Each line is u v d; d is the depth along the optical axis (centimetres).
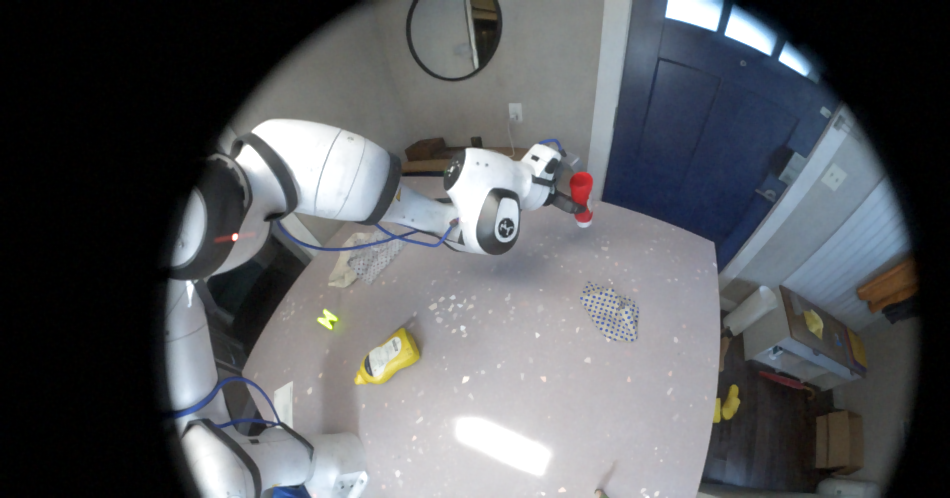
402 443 42.9
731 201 84.6
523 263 64.4
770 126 45.8
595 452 42.7
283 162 10.2
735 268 114.0
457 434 44.4
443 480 39.9
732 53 30.3
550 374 50.2
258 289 176.0
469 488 39.5
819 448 90.7
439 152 100.9
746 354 129.1
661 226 73.1
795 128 39.0
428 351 52.8
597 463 41.7
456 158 26.8
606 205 77.8
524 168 32.9
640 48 43.8
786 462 94.5
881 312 58.1
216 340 95.2
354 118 64.9
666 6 25.3
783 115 38.6
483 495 38.9
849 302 77.1
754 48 24.0
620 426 44.9
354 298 60.9
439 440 43.7
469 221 31.4
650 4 26.6
